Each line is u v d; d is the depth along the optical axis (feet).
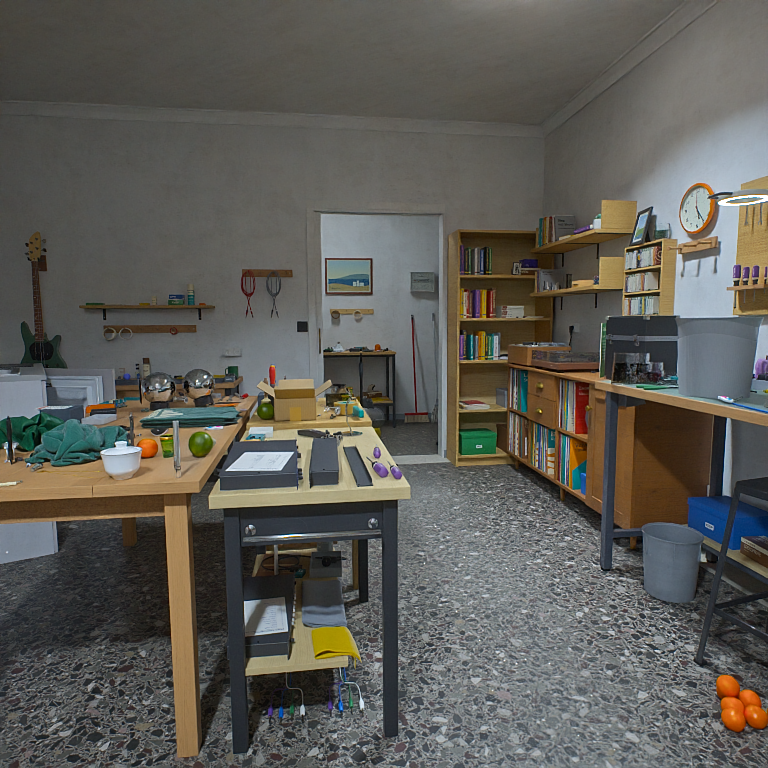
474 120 14.792
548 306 14.977
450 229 15.339
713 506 8.169
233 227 14.533
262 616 5.594
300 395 7.672
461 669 6.216
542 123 14.963
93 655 6.522
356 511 4.955
